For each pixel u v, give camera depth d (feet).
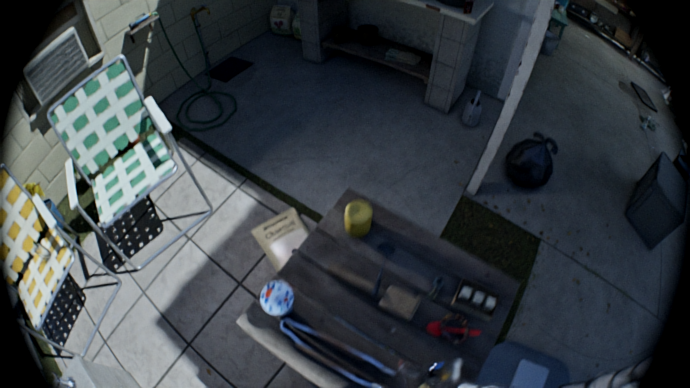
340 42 7.383
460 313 2.455
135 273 4.705
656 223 4.327
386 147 6.242
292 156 6.135
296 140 6.380
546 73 8.373
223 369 3.904
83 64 4.550
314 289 2.601
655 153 6.539
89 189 5.813
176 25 6.495
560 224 5.173
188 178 5.891
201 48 7.687
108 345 3.886
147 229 5.225
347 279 2.548
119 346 3.905
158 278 4.678
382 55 7.046
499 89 7.046
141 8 5.270
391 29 7.693
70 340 3.776
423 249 2.794
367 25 7.245
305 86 7.446
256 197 5.606
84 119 3.832
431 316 2.446
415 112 6.860
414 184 5.726
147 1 5.284
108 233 5.154
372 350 2.305
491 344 2.265
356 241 2.856
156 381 3.666
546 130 6.688
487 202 5.488
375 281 2.638
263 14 8.888
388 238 2.883
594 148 6.423
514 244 4.988
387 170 5.912
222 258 4.929
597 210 5.327
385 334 2.374
